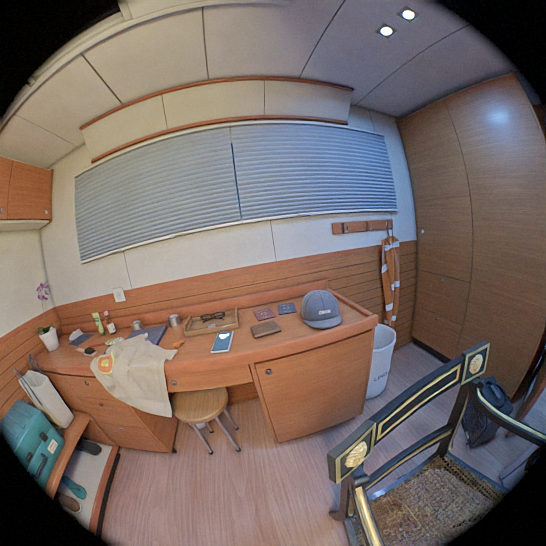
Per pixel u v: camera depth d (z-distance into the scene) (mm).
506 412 270
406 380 1099
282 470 664
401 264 1288
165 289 973
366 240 1178
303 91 776
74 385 484
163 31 194
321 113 911
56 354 544
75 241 764
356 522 173
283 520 362
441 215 985
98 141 612
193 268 988
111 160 718
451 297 1010
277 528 317
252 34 345
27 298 496
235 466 695
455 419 276
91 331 871
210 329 810
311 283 1128
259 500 483
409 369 1194
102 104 426
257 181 947
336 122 957
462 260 884
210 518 346
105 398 536
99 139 607
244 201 956
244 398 1228
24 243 478
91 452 425
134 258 898
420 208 1160
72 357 554
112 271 875
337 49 438
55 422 315
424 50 259
